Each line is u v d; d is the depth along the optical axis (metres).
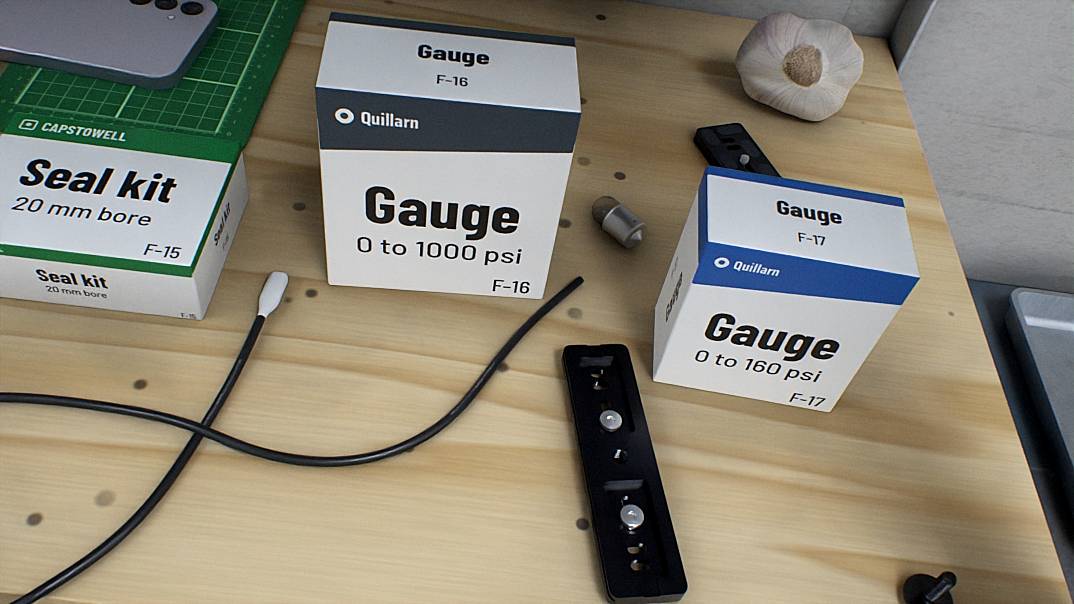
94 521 0.335
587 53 0.570
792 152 0.531
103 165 0.404
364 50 0.357
